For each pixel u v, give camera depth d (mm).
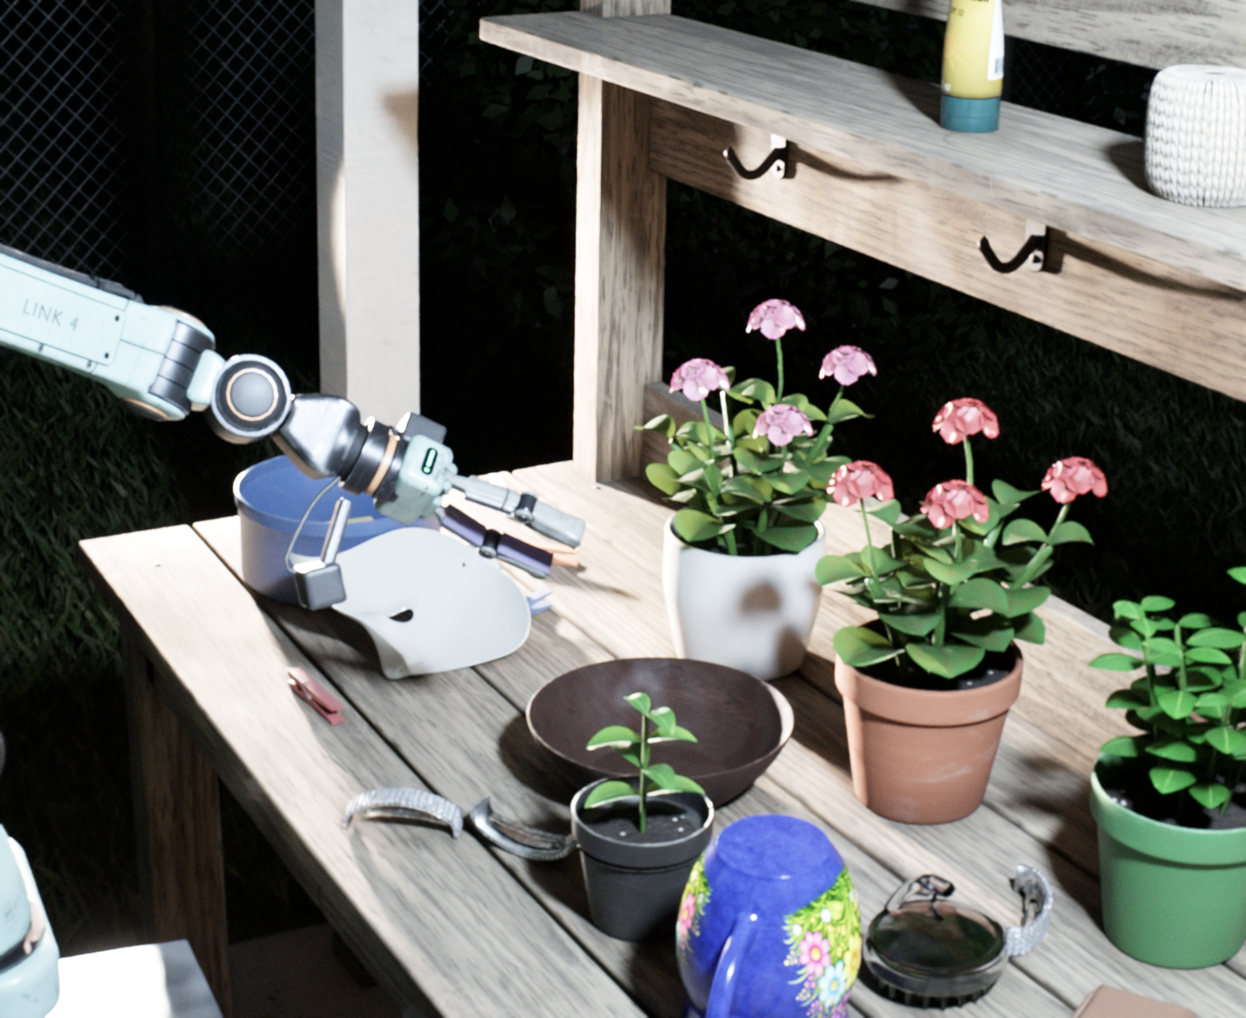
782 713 1365
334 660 1536
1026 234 1409
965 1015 1092
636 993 1119
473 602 1588
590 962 1148
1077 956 1146
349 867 1246
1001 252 1441
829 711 1463
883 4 1539
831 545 1661
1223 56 1233
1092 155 1272
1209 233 1077
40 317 1113
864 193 1582
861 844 1282
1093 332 1361
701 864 1054
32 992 1077
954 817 1302
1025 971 1138
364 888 1223
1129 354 1330
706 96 1492
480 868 1249
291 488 1759
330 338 2368
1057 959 1143
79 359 1137
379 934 1174
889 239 1558
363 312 2324
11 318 1098
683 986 1124
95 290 1144
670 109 1830
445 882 1232
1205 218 1111
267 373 1201
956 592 1275
